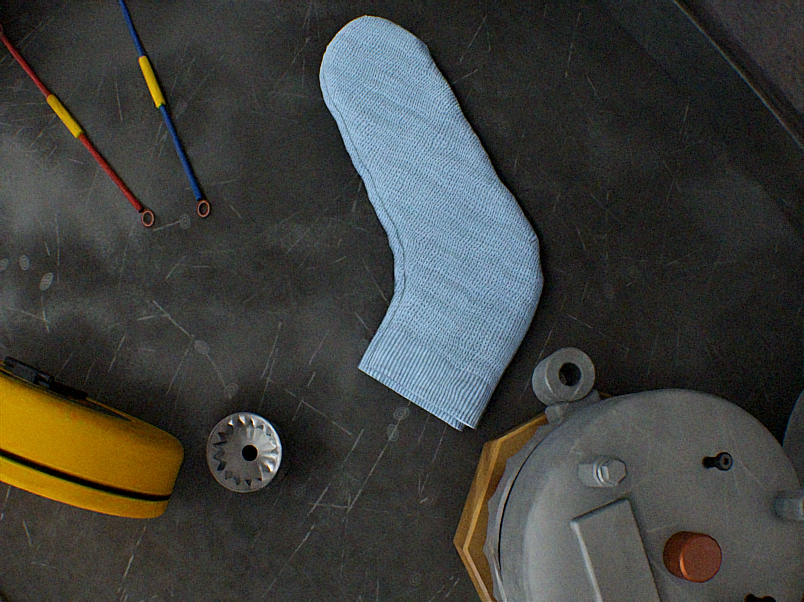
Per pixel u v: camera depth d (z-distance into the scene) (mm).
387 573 403
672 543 260
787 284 448
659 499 270
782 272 450
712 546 249
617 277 445
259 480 367
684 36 436
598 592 255
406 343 415
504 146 460
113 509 295
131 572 397
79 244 437
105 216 442
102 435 287
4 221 439
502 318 420
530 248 430
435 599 401
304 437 418
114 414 350
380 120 444
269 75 466
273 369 426
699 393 283
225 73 465
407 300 421
